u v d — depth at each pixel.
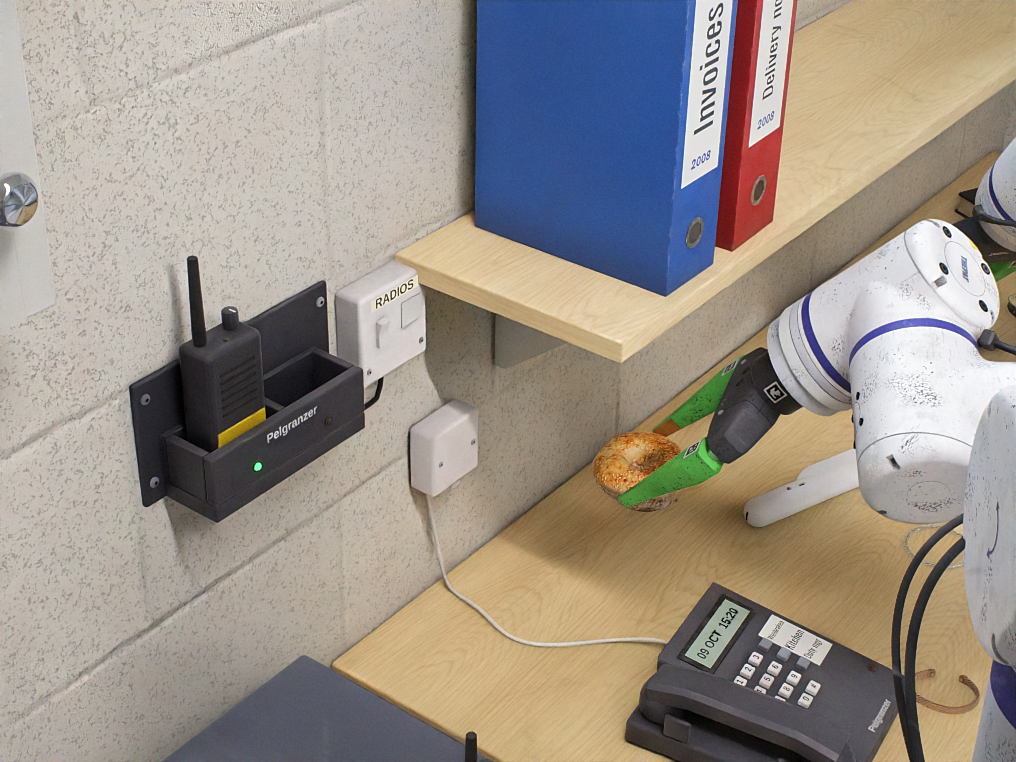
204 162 1.240
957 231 1.359
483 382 1.655
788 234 1.526
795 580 1.715
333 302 1.421
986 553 0.737
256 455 1.305
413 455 1.581
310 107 1.314
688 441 1.923
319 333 1.410
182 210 1.239
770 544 1.765
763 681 1.523
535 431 1.771
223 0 1.200
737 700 1.458
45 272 1.053
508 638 1.632
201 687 1.454
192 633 1.419
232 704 1.499
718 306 2.025
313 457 1.365
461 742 1.522
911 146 1.694
